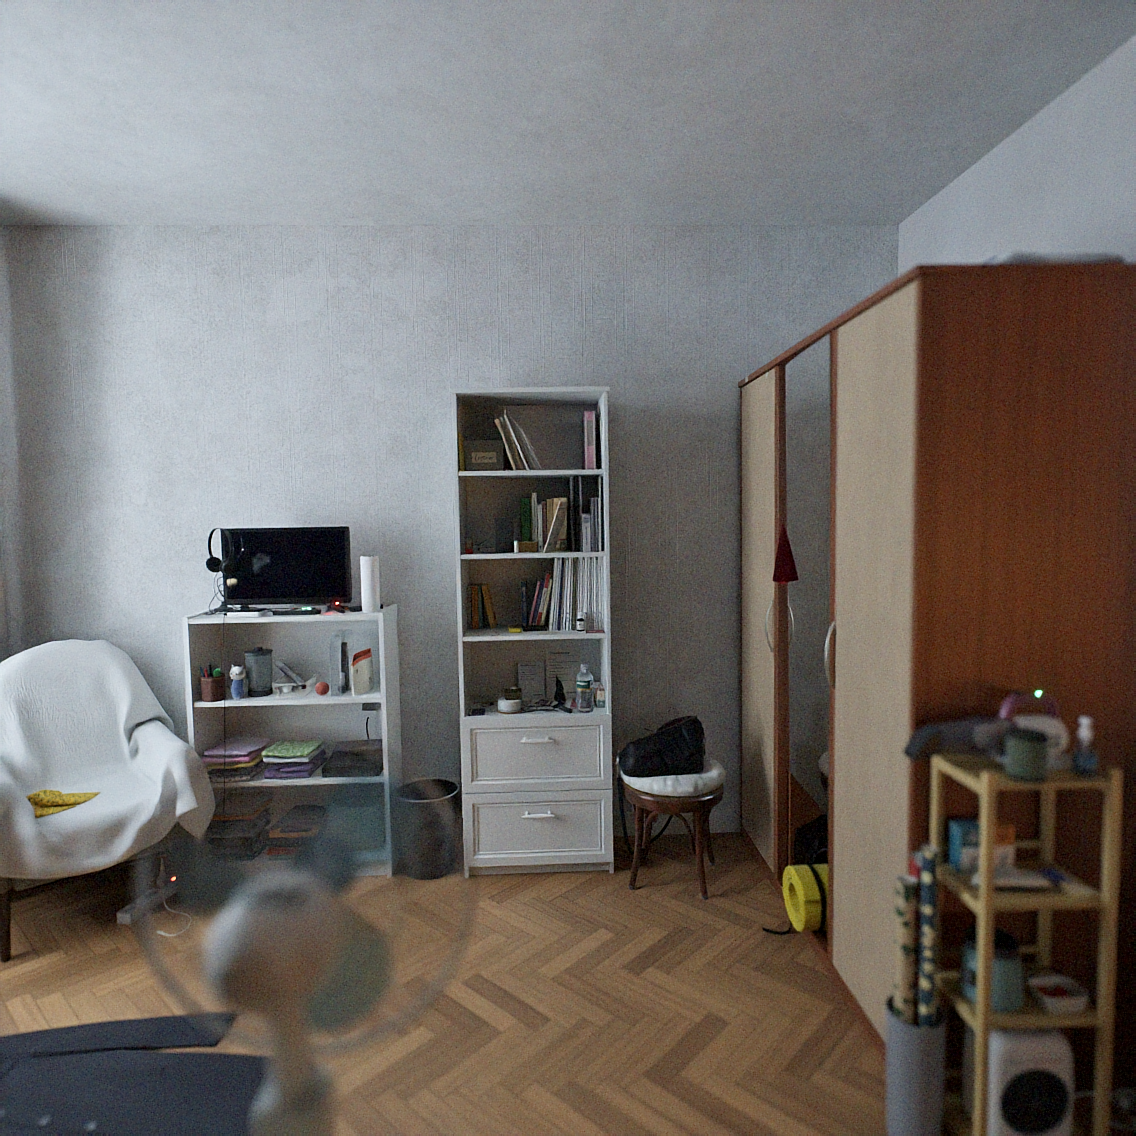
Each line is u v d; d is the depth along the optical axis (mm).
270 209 2901
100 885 2910
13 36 1844
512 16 1800
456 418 2797
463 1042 2010
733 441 3196
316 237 3067
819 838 2522
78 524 3105
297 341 3092
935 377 1669
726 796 3302
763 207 2960
